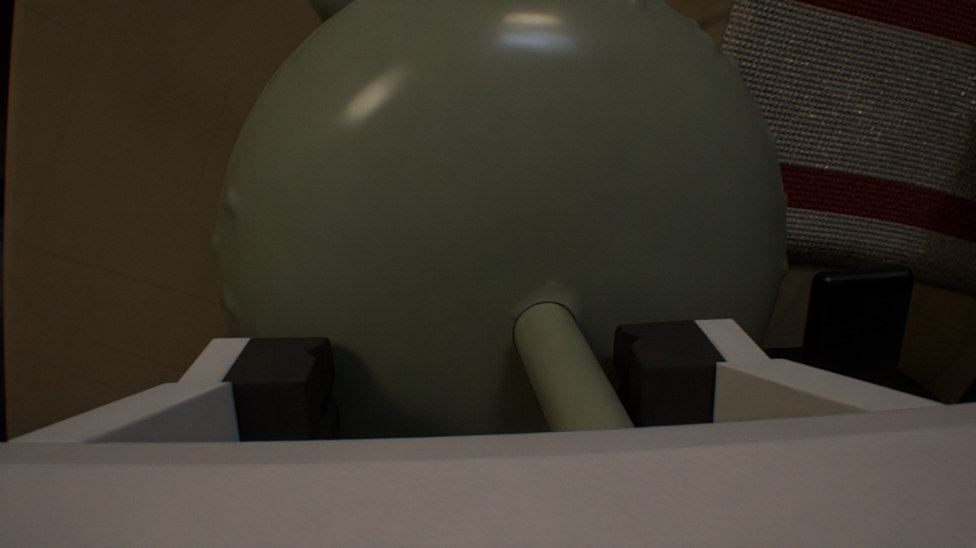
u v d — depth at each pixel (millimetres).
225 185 112
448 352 106
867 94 199
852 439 51
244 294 109
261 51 175
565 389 88
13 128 173
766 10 186
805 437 51
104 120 175
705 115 105
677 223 105
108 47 170
